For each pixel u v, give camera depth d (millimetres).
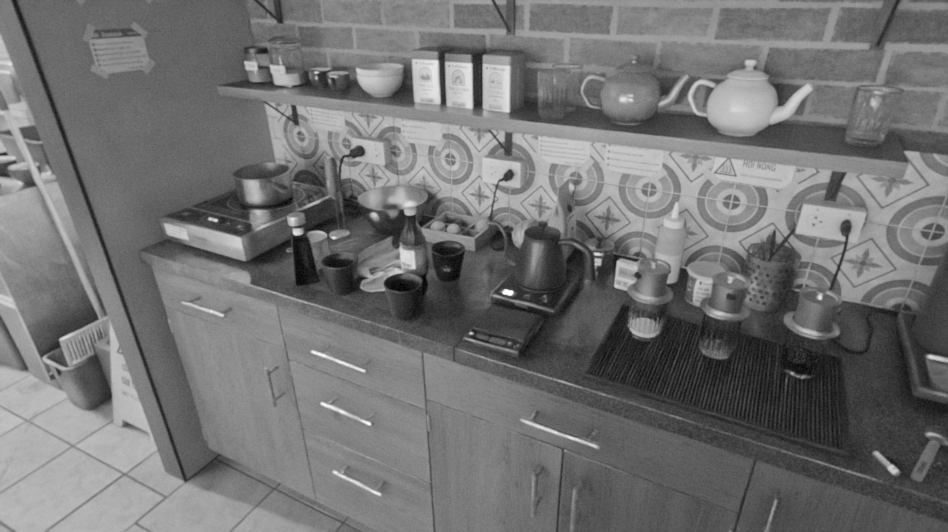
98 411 2360
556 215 1502
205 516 1904
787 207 1344
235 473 2063
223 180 1907
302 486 1826
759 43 1241
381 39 1670
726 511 1087
